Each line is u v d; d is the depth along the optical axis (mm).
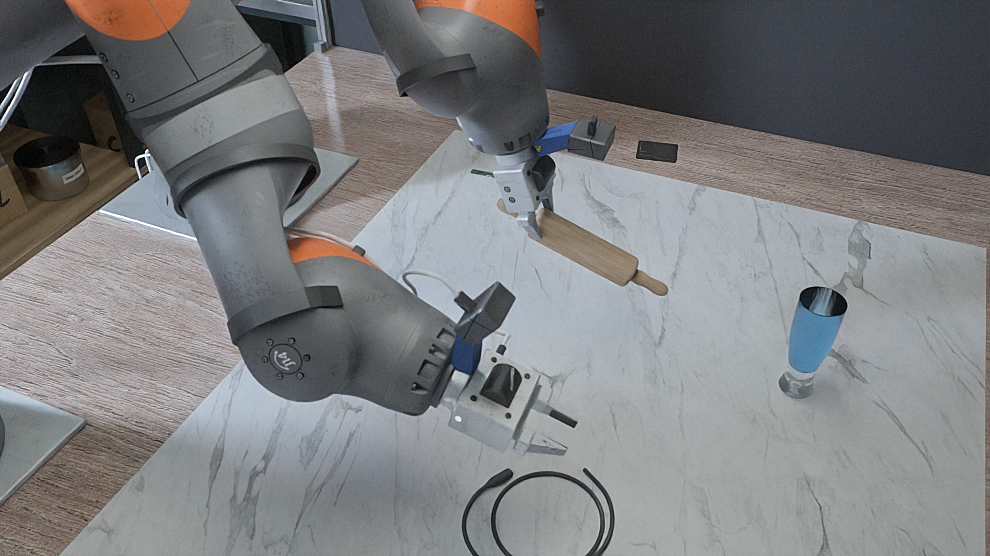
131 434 993
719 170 1412
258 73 723
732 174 1403
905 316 1139
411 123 1534
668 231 1284
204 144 704
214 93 699
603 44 1528
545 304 1160
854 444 977
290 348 709
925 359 1079
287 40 2749
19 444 972
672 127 1519
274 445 978
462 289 1184
